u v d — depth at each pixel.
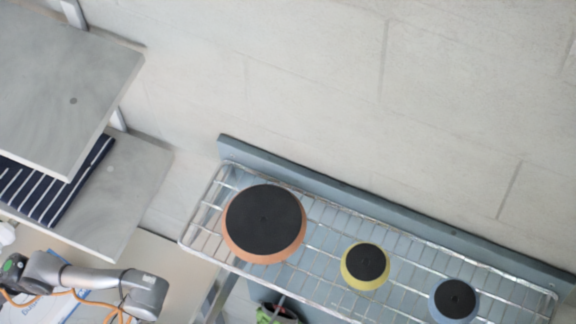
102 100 1.388
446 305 1.464
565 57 1.021
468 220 1.464
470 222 1.467
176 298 2.181
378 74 1.213
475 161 1.297
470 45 1.076
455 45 1.088
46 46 1.433
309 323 2.287
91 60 1.420
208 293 2.299
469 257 1.531
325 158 1.498
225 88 1.442
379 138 1.361
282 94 1.375
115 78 1.405
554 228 1.363
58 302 2.115
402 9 1.073
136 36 1.422
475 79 1.129
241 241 1.520
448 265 1.602
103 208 1.673
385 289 1.842
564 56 1.019
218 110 1.521
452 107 1.205
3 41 1.439
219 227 2.024
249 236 1.524
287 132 1.476
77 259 2.230
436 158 1.338
